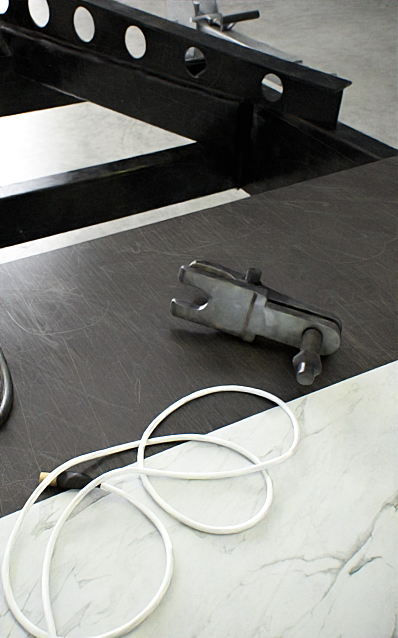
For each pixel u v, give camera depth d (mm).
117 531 549
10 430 636
